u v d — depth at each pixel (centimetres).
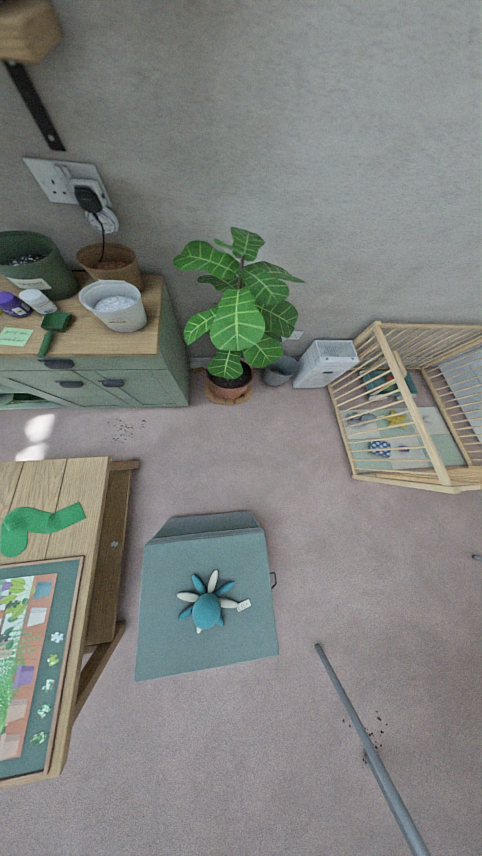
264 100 41.1
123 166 48.9
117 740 83.8
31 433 126.6
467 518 133.1
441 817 84.5
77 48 34.8
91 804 77.3
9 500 76.1
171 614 70.7
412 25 34.7
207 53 36.0
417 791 86.5
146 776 81.1
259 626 71.8
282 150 48.0
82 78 37.5
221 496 123.5
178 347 101.7
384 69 38.6
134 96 39.7
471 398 159.4
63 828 74.8
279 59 36.9
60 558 70.3
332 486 132.4
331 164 50.9
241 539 81.5
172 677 92.3
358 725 71.7
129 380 86.6
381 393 151.8
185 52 35.8
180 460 129.2
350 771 86.8
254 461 133.7
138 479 122.5
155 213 58.6
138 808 78.0
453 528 129.8
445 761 90.7
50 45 30.4
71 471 81.9
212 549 79.2
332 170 52.0
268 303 52.6
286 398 154.5
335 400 152.5
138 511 116.1
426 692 98.8
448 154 50.4
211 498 122.5
